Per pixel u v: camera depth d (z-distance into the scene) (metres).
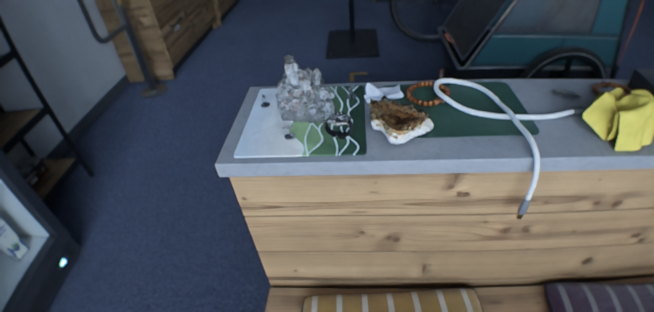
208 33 3.336
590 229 0.617
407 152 0.521
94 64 2.266
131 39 2.217
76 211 1.628
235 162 0.530
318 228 0.645
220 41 3.164
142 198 1.670
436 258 0.695
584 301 0.654
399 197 0.577
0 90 1.553
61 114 1.983
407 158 0.511
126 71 2.601
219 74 2.640
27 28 1.699
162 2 2.397
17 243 1.212
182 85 2.549
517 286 0.746
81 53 2.138
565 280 0.744
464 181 0.546
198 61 2.858
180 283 1.305
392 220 0.619
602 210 0.583
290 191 0.579
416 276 0.745
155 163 1.871
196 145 1.969
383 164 0.513
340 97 0.650
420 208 0.594
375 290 0.767
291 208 0.609
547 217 0.597
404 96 0.640
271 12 3.702
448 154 0.512
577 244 0.650
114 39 2.421
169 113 2.258
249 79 2.540
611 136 0.497
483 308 0.716
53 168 1.678
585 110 0.561
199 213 1.574
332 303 0.706
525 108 0.589
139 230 1.517
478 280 0.749
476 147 0.519
